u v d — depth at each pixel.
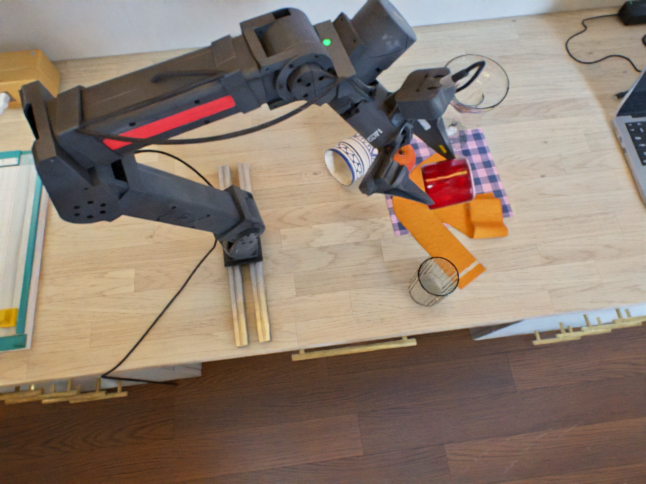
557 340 1.313
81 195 0.400
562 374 1.433
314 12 0.920
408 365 1.444
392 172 0.463
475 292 0.759
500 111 0.899
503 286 0.763
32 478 1.325
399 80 0.929
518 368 1.440
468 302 0.753
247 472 1.330
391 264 0.778
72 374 0.710
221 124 0.889
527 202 0.823
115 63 0.947
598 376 1.431
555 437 1.364
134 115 0.364
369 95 0.457
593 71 0.937
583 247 0.789
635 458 1.342
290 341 0.729
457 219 0.805
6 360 0.719
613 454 1.346
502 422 1.380
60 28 0.880
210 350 0.724
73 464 1.339
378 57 0.417
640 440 1.361
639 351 1.460
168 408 1.397
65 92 0.368
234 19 0.911
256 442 1.360
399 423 1.379
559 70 0.938
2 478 1.326
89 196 0.406
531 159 0.857
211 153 0.864
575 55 0.953
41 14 0.845
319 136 0.878
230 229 0.624
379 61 0.421
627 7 0.968
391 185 0.459
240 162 0.856
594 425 1.377
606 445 1.356
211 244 0.793
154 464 1.338
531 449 1.352
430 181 0.513
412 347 1.465
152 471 1.331
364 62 0.423
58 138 0.356
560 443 1.358
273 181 0.840
